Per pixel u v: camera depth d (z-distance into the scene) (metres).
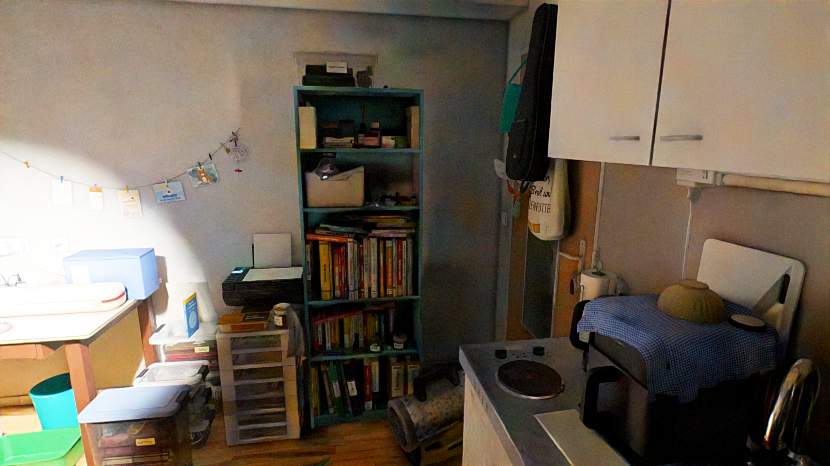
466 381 1.424
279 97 2.348
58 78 2.153
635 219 1.422
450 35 2.435
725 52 0.751
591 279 1.333
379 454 2.078
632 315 0.932
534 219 1.889
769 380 0.954
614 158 1.072
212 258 2.467
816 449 0.884
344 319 2.265
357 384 2.303
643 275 1.391
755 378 0.889
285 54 2.309
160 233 2.390
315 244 2.285
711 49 0.780
